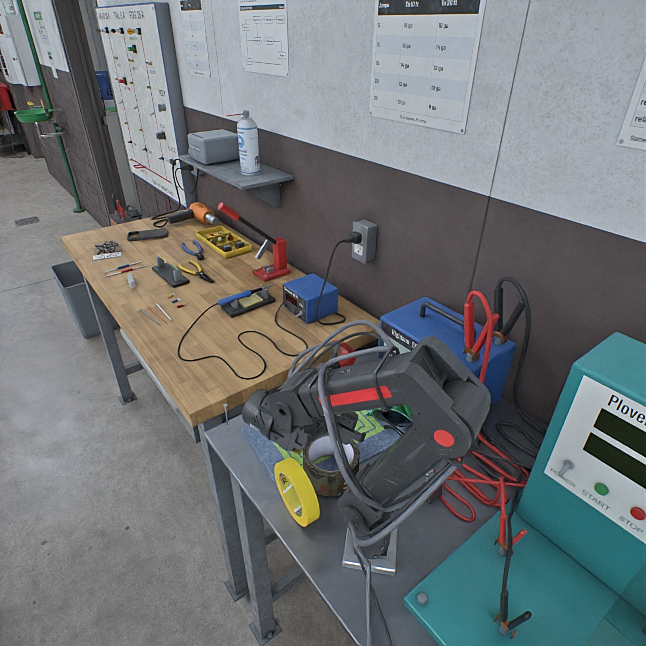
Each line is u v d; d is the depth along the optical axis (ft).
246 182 4.809
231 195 6.422
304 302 4.325
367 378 1.835
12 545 5.637
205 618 4.949
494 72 2.875
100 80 15.360
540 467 2.390
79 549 5.597
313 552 2.528
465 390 1.746
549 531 2.487
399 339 3.405
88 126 11.752
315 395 2.059
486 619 2.182
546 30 2.562
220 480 4.099
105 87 15.562
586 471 2.175
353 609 2.281
